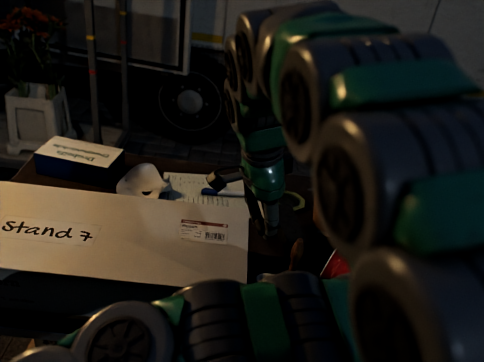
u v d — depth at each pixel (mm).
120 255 846
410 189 190
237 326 386
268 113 511
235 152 3135
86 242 864
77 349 371
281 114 302
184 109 2954
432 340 165
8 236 852
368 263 206
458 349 160
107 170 1212
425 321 168
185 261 854
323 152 237
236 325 386
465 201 187
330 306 415
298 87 268
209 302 396
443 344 162
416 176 196
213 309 391
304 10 332
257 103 487
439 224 181
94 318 388
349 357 384
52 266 801
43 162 1238
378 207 196
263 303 398
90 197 989
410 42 268
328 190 235
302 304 404
